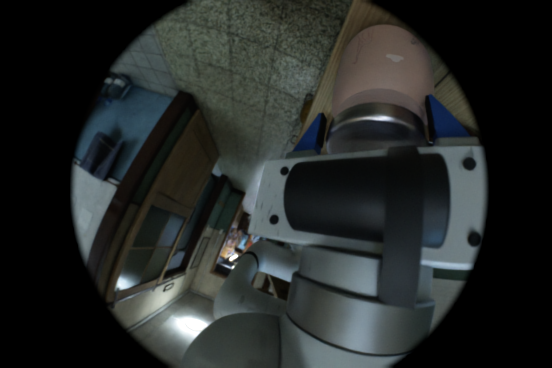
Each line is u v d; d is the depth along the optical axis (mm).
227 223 4541
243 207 7545
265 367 62
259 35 952
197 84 1513
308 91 1224
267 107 1517
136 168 1414
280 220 109
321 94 249
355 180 75
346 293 68
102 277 1244
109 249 1287
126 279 1557
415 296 56
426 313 62
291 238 101
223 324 81
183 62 1308
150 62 1390
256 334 75
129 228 1481
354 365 56
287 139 1858
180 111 1613
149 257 1891
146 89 1808
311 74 1091
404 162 68
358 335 60
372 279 68
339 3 672
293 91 1268
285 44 960
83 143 1562
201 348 67
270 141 2007
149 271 1972
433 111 102
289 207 91
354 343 59
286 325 83
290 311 85
